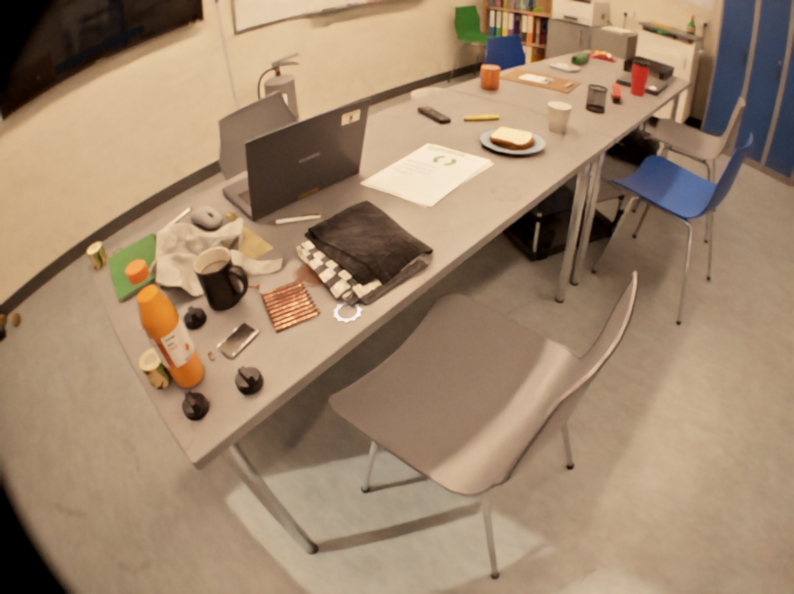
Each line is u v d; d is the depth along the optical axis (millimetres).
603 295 1932
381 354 1677
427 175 1177
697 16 3091
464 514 1212
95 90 1782
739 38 2636
